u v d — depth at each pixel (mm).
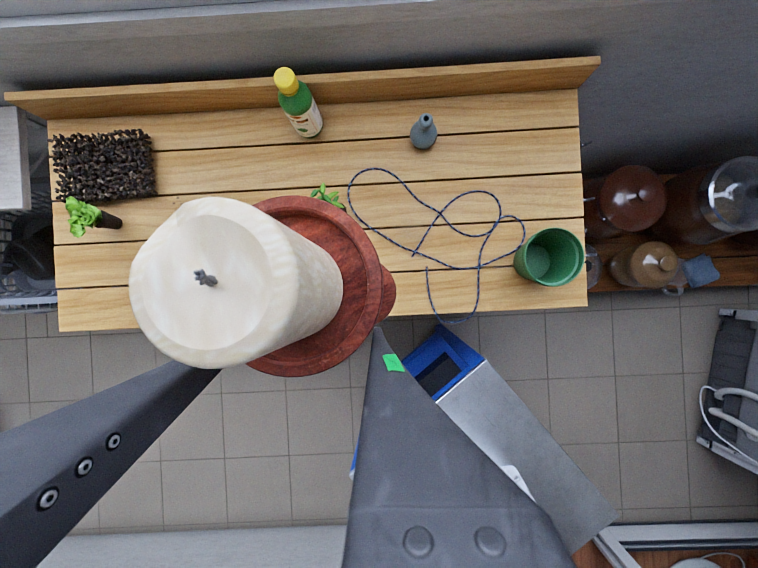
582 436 1437
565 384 1438
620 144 1012
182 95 602
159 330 70
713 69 663
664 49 596
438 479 61
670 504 1431
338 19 493
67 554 1379
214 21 486
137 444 86
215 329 70
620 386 1433
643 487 1433
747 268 1264
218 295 72
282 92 518
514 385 1442
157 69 581
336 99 637
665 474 1431
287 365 123
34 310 1088
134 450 85
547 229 554
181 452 1473
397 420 79
